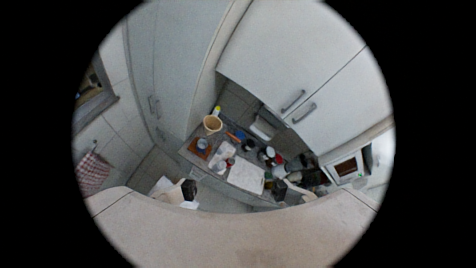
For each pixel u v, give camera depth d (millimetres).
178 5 112
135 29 160
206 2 109
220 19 147
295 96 341
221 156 834
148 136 1019
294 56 235
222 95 836
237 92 769
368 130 219
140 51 251
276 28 186
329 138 384
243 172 846
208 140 850
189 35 194
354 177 387
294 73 279
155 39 206
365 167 351
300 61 238
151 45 227
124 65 286
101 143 345
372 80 113
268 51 259
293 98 351
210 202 1317
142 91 472
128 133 632
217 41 226
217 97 836
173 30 180
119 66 259
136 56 274
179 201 71
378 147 179
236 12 152
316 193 1226
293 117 411
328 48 154
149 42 216
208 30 177
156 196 52
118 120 456
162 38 204
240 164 872
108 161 449
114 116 403
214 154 814
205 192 1367
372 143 195
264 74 331
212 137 883
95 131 273
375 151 199
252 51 278
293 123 400
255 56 290
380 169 213
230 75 381
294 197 65
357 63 122
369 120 198
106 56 154
